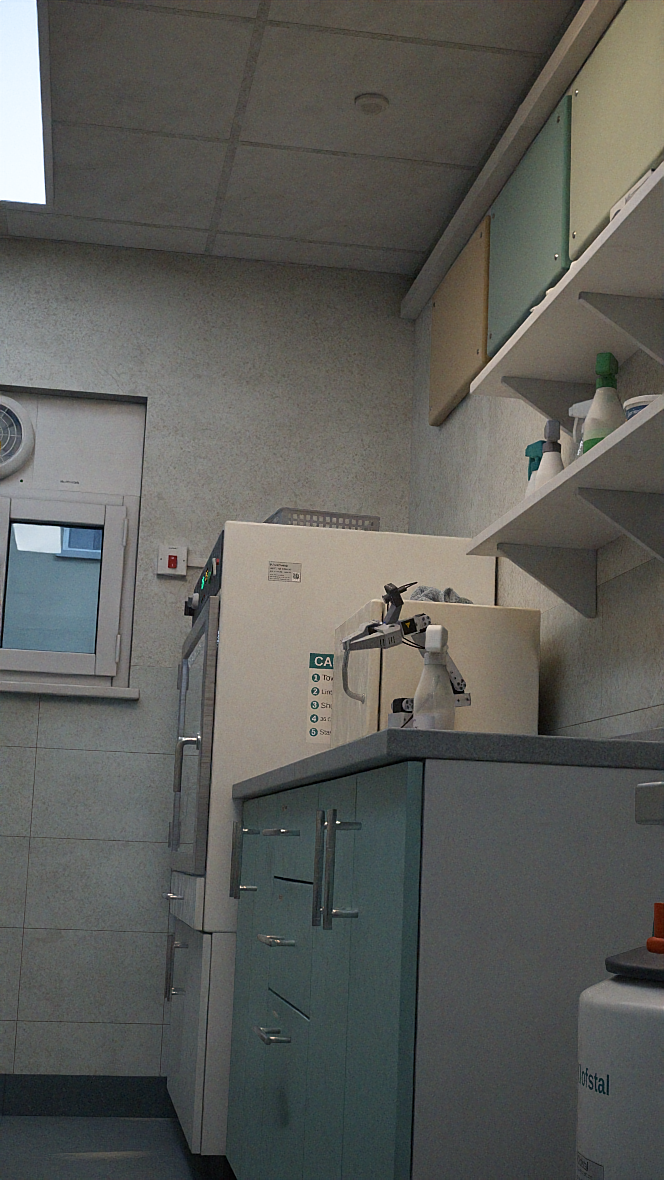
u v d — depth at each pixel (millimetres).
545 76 3348
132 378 4684
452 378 4123
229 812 3460
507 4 3300
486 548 2982
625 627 2772
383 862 1848
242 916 3310
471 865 1741
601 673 2884
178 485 4656
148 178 4234
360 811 2019
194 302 4751
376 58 3546
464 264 4072
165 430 4676
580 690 3000
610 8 3036
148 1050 4396
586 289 2510
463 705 2885
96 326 4690
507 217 3658
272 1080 2677
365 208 4371
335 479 4737
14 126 3868
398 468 4774
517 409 3592
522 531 2815
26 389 4661
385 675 3063
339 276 4838
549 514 2668
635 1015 1360
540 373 2951
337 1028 2081
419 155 4027
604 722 2849
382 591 3593
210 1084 3365
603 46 3009
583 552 2947
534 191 3436
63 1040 4364
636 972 1400
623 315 2522
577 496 2471
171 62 3602
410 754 1746
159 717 4543
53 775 4469
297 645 3542
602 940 1752
